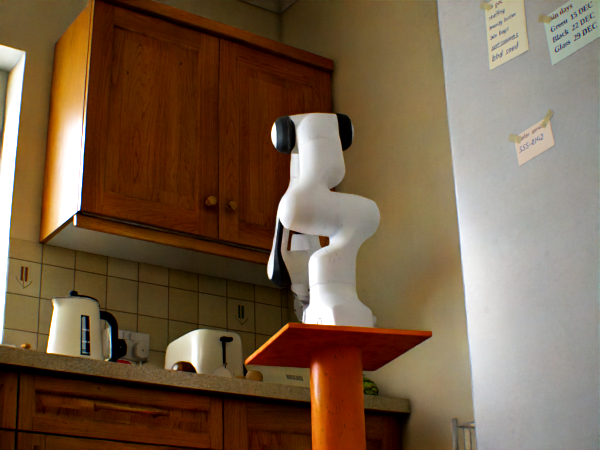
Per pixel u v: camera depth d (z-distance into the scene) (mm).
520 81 1894
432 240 3042
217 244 3163
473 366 1859
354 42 3584
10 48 3298
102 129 3024
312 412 2321
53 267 3134
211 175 3206
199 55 3332
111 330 2782
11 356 2326
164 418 2552
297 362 2481
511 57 1925
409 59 3301
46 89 3326
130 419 2501
